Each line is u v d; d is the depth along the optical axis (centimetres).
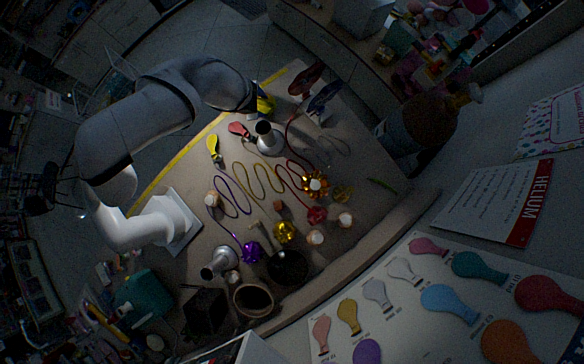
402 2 155.7
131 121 18.3
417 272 29.9
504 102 44.7
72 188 150.1
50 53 62.0
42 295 105.1
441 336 15.6
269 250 59.4
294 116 60.4
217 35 153.7
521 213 17.6
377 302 31.1
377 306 30.1
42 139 91.9
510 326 8.3
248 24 153.9
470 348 10.9
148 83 21.3
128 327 52.1
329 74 152.2
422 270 29.3
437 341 15.4
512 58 47.8
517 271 12.6
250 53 152.9
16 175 72.4
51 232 148.5
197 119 151.4
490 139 41.0
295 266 57.0
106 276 58.1
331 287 45.6
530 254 12.4
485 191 29.8
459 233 29.3
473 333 12.2
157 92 20.7
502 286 13.4
